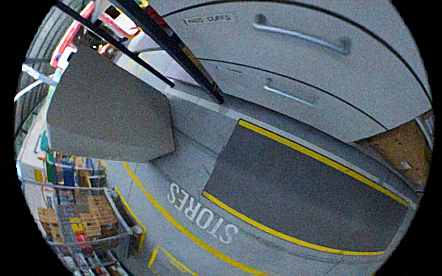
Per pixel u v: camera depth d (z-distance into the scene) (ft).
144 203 3.077
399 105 0.265
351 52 0.387
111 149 1.689
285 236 1.737
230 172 2.452
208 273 1.917
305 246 1.494
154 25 0.930
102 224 1.914
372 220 0.908
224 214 2.289
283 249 1.656
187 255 2.249
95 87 1.344
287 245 1.661
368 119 0.690
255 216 2.068
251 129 2.504
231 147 2.563
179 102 3.353
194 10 0.671
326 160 1.854
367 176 1.370
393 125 0.418
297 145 2.128
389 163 0.873
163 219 2.734
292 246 1.613
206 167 2.664
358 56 0.367
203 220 2.394
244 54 1.023
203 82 2.051
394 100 0.297
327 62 0.593
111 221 2.229
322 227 1.506
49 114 0.492
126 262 2.924
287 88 1.197
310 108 1.284
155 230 2.743
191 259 2.182
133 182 3.419
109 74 1.672
